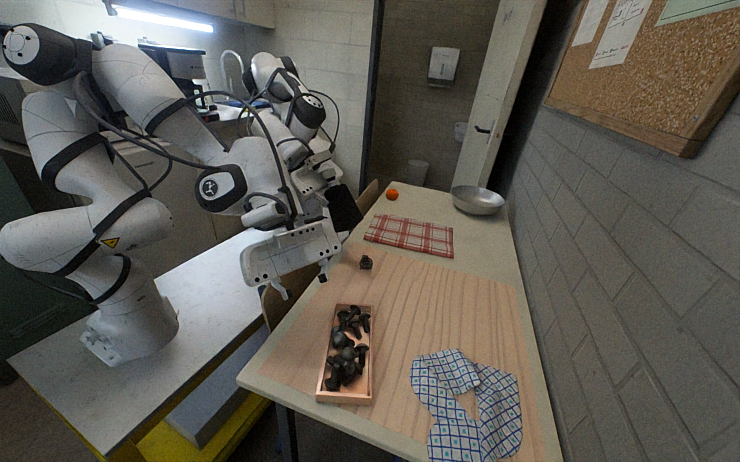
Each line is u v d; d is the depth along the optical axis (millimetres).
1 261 1010
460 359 594
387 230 1053
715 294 308
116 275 597
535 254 864
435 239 1033
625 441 374
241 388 993
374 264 874
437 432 480
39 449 969
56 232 504
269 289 667
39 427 1022
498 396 538
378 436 472
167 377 656
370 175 3689
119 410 588
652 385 356
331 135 2538
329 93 2368
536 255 854
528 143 1299
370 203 1314
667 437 320
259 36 2333
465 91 3013
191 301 855
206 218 1702
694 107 383
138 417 581
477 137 1696
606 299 484
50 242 499
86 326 747
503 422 506
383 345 625
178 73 1397
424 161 3465
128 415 582
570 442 483
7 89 991
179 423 867
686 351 324
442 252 952
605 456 401
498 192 1732
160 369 670
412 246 965
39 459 947
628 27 618
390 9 2887
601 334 475
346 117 2417
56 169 523
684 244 361
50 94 548
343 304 685
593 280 535
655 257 402
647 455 339
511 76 1225
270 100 856
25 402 1085
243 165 519
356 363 545
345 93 2326
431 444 465
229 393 957
